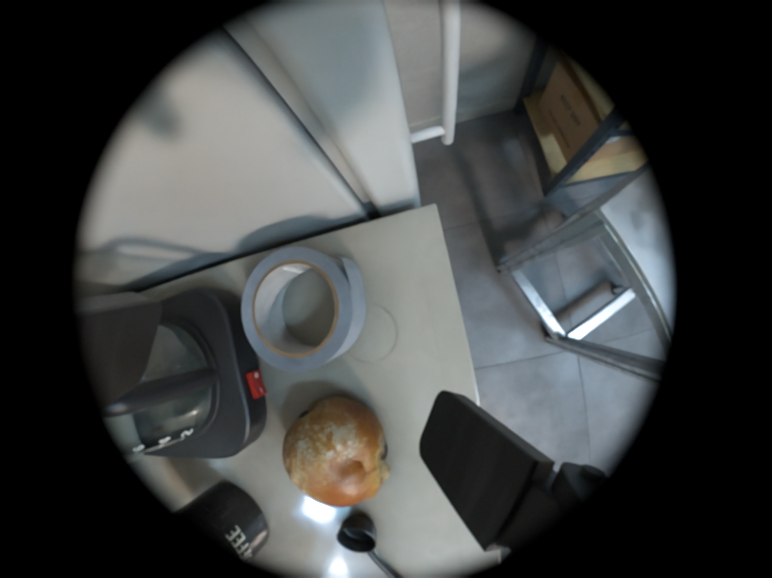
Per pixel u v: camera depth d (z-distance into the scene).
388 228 0.260
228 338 0.251
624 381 0.930
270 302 0.262
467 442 0.060
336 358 0.265
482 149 1.117
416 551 0.235
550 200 1.043
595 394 0.957
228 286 0.301
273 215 0.243
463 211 1.123
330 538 0.256
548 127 0.944
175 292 0.321
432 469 0.068
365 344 0.259
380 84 0.121
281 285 0.269
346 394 0.261
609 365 0.597
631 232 0.337
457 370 0.238
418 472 0.240
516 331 1.048
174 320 0.265
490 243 1.091
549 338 0.960
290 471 0.211
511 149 1.088
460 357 0.238
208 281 0.308
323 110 0.132
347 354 0.263
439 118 1.097
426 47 0.745
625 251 0.349
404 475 0.243
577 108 0.738
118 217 0.174
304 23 0.082
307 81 0.111
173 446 0.263
